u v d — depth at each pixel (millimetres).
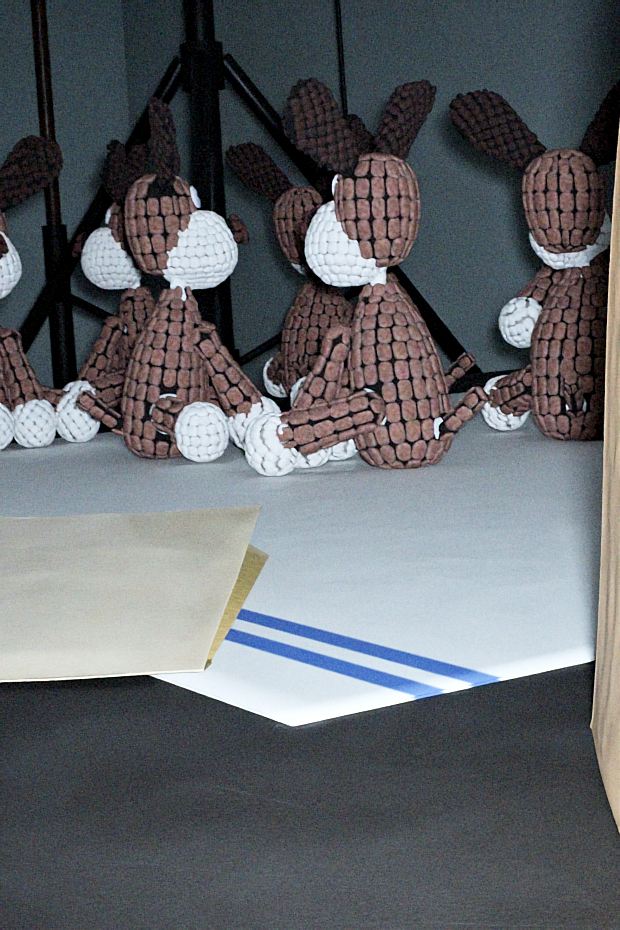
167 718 598
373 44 3098
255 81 3472
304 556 887
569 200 1287
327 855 454
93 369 1674
